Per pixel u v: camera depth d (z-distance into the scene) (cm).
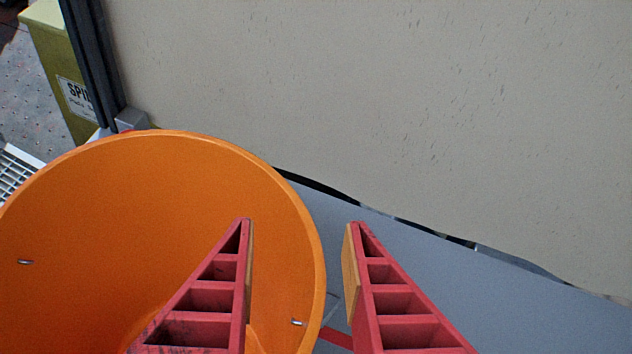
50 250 38.2
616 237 53.9
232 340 9.7
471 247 100.2
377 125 57.1
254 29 53.3
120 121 70.7
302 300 35.6
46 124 178.9
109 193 41.0
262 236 42.7
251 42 54.9
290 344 37.8
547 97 44.8
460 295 61.7
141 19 58.2
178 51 61.5
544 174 52.7
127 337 53.7
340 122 60.0
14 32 214.8
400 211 67.4
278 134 66.2
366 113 56.7
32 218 35.3
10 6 225.3
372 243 12.8
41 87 191.7
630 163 46.3
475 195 59.3
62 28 116.1
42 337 36.5
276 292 44.8
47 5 122.5
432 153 56.7
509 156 52.5
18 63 200.5
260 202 39.9
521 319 60.1
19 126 177.0
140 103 73.7
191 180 42.2
